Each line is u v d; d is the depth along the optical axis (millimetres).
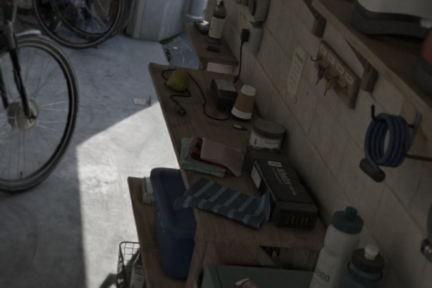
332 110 2137
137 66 5559
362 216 1893
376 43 1363
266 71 2717
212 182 2179
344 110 2062
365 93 1952
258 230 1999
